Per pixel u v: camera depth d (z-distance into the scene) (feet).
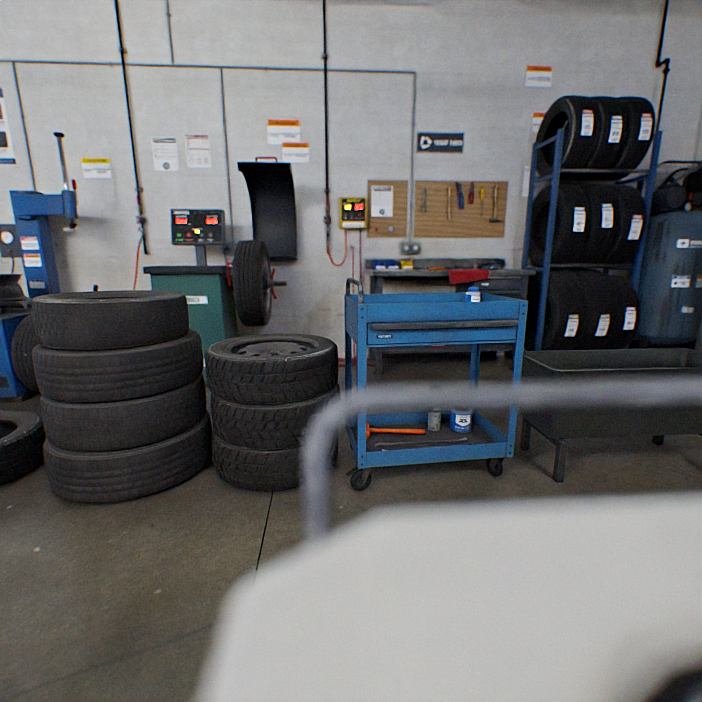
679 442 7.377
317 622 0.592
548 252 11.125
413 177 12.425
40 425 6.706
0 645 3.561
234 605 0.723
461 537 0.682
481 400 1.127
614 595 0.564
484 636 0.504
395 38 11.532
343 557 0.690
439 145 12.262
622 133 10.245
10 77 11.079
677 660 0.461
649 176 10.909
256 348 6.504
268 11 11.161
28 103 11.249
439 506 5.516
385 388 1.132
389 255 12.912
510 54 11.840
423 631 0.512
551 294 11.251
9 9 10.729
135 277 11.910
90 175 11.764
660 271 11.669
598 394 1.152
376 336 5.300
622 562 0.625
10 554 4.653
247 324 10.826
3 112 11.253
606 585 0.582
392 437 6.637
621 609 0.542
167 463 5.808
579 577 0.596
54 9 10.800
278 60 11.448
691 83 12.383
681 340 11.858
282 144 11.943
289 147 11.975
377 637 0.525
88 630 3.702
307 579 0.683
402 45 11.585
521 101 12.152
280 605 0.658
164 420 5.762
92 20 10.917
